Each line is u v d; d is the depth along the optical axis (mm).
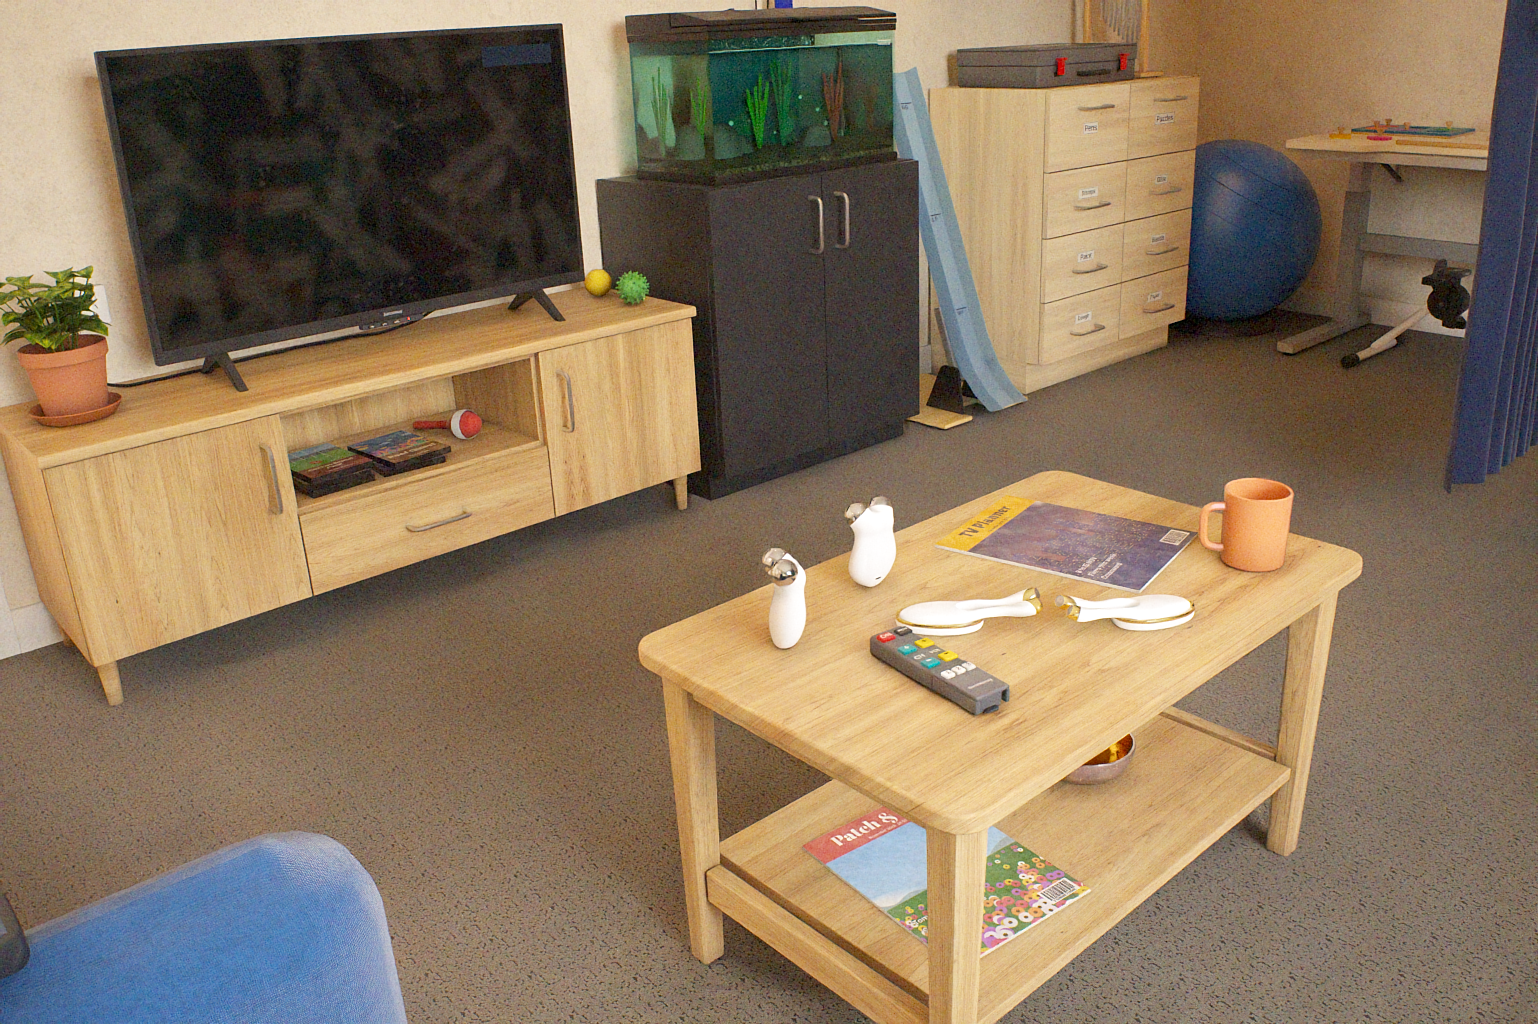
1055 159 3590
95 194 2387
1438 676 2157
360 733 2143
